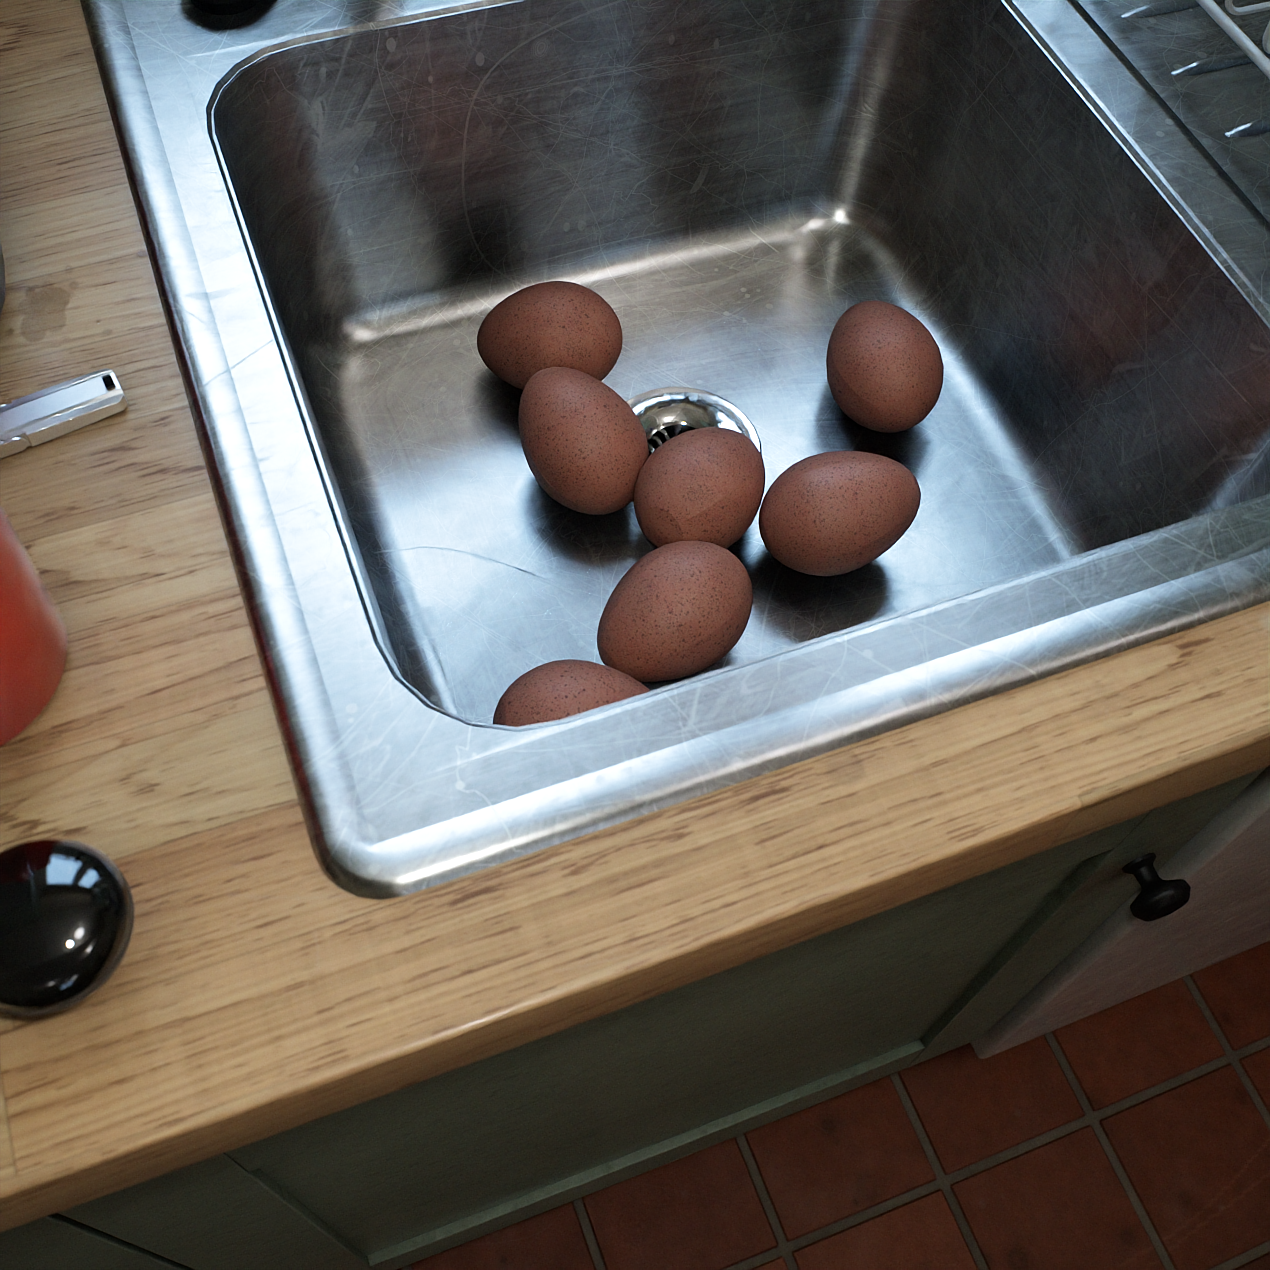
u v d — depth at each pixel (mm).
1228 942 1132
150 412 493
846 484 627
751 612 661
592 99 682
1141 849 726
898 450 715
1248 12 613
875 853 418
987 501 701
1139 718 446
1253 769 477
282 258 669
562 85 669
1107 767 436
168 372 503
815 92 730
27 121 571
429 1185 832
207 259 530
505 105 666
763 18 680
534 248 745
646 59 675
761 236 786
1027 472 706
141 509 472
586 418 641
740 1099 994
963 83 686
